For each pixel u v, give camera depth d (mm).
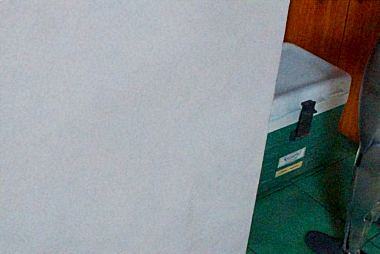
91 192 859
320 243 1534
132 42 774
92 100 779
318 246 1534
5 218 780
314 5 2022
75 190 837
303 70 1750
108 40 748
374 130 1283
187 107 901
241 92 965
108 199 889
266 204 1703
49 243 855
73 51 722
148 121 863
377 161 1301
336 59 2008
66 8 686
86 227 888
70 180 822
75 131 786
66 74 732
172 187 971
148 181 927
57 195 820
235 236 1171
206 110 932
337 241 1510
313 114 1695
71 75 738
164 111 874
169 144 916
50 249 862
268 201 1716
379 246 1578
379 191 1324
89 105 779
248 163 1075
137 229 967
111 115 812
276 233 1597
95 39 734
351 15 1900
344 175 1858
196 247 1102
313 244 1544
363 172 1340
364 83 1259
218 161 1015
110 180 872
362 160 1332
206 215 1071
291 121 1640
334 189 1790
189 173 981
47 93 728
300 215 1671
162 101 861
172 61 835
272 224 1629
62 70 726
